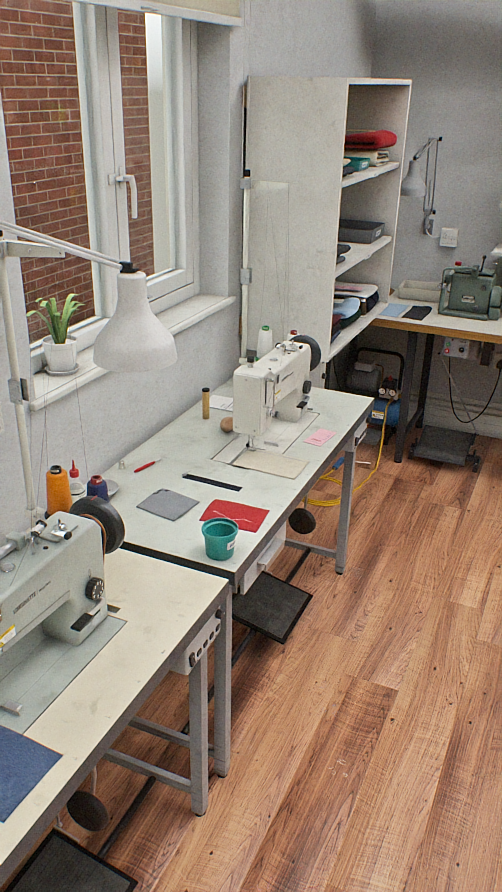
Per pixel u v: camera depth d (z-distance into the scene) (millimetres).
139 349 1222
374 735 2308
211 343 2717
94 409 2109
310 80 2431
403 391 3785
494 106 3622
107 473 2180
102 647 1521
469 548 3246
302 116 2487
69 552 1416
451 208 3887
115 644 1528
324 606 2867
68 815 2036
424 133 3796
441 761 2226
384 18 3661
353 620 2797
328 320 2740
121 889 1769
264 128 2553
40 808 1184
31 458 1894
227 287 2751
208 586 1709
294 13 2803
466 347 3524
